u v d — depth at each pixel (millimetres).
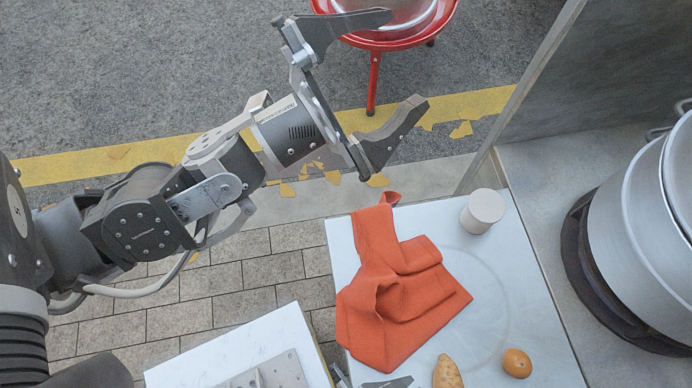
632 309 721
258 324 857
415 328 799
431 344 798
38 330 202
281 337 847
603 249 736
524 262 866
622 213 681
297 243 1419
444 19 1417
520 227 899
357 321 801
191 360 829
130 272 1377
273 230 1439
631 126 1008
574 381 773
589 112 924
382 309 797
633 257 669
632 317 746
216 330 1300
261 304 1334
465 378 774
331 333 1297
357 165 426
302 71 370
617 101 903
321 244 1418
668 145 625
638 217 650
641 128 1005
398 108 429
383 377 774
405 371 778
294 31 347
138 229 360
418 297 817
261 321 860
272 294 1347
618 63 774
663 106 965
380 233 878
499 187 991
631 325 803
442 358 758
